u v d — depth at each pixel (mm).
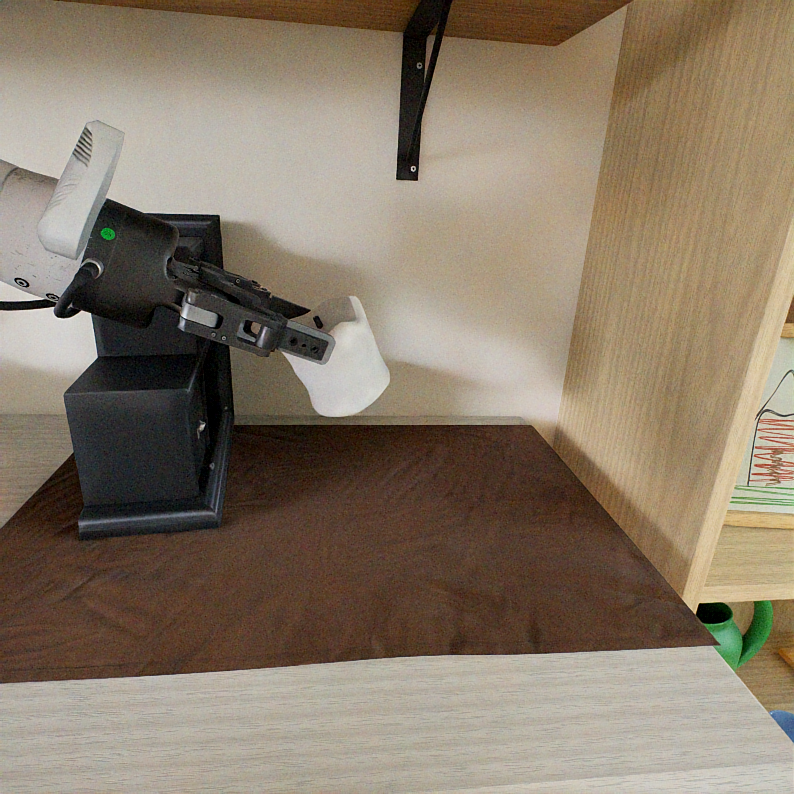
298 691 321
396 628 369
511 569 433
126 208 358
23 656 332
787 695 804
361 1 475
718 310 442
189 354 515
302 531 465
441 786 274
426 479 560
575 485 565
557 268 673
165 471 452
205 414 543
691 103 476
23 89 547
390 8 489
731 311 427
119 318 366
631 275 567
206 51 554
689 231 478
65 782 266
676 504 492
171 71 556
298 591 397
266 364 674
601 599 406
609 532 488
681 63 490
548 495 543
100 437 431
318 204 616
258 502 503
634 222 563
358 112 588
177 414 437
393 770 280
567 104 609
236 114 576
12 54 536
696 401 467
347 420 691
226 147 586
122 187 588
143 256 347
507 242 655
